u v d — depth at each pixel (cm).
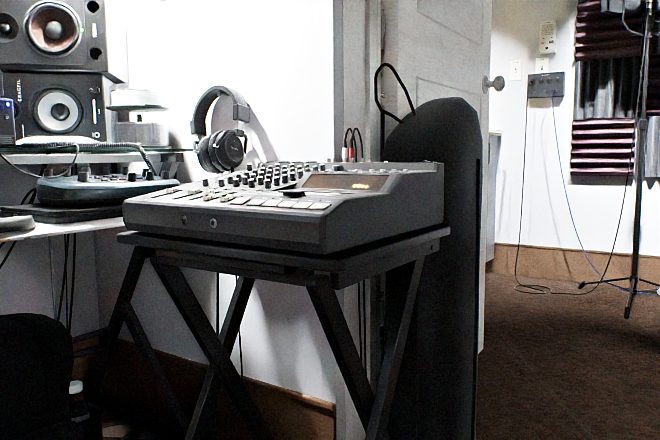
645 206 280.4
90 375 163.9
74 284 159.0
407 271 92.2
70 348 105.2
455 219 110.3
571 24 291.0
